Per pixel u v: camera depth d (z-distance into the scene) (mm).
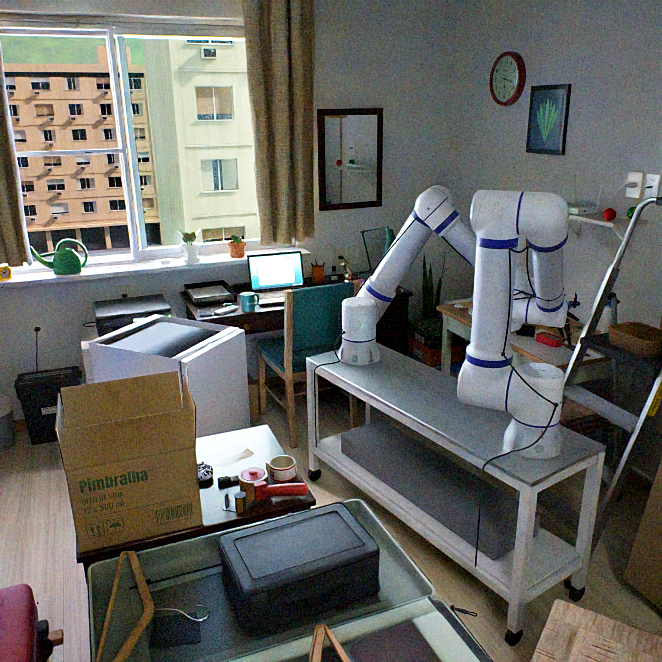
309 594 1436
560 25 3215
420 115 4142
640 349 2429
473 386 2172
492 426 2351
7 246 3239
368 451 2881
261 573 1417
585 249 3261
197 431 2772
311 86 3646
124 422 1652
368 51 3886
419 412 2466
